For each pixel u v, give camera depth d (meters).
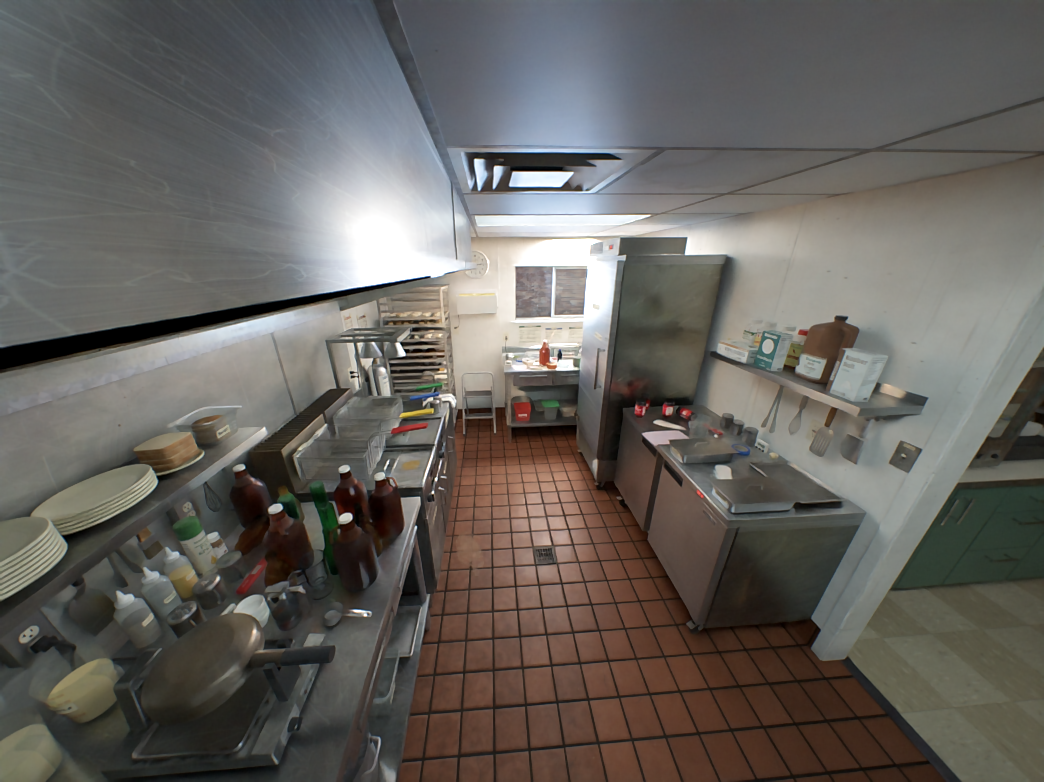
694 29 0.425
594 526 2.555
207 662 0.713
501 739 1.412
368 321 3.166
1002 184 1.035
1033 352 1.043
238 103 0.169
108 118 0.110
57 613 0.868
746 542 1.456
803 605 1.661
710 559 1.538
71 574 0.715
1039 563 1.927
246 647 0.748
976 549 1.839
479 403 4.316
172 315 0.094
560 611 1.932
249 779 0.697
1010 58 0.491
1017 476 1.636
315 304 2.064
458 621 1.884
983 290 1.084
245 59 0.175
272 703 0.779
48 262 0.068
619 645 1.755
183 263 0.098
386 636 1.023
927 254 1.220
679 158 0.969
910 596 1.988
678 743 1.392
